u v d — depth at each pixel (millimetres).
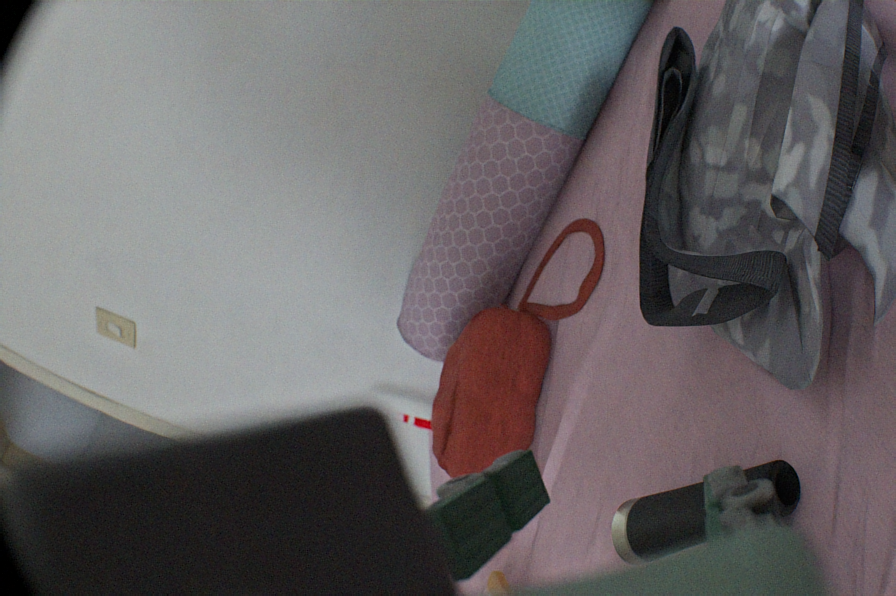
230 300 920
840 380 257
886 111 234
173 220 810
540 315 646
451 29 738
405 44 739
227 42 671
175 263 855
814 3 289
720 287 335
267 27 675
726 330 326
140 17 596
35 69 558
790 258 292
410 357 1056
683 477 358
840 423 248
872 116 226
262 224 854
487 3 724
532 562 512
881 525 200
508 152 673
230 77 704
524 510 157
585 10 589
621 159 599
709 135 356
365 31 715
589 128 698
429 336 794
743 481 142
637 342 467
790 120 251
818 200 223
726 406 342
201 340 954
